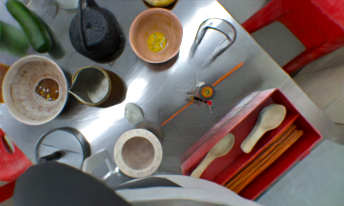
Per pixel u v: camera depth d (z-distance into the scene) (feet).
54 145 1.650
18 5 1.538
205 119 1.626
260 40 3.995
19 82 1.577
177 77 1.628
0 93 1.590
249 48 1.601
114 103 1.574
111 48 1.521
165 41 1.599
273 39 3.985
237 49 1.605
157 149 1.314
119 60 1.643
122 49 1.641
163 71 1.632
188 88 1.626
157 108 1.639
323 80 2.719
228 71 1.612
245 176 1.534
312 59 2.870
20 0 1.666
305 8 2.289
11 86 1.527
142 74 1.639
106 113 1.656
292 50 3.975
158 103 1.638
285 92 1.597
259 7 3.981
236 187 1.538
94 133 1.664
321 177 1.539
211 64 1.616
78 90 1.480
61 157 1.618
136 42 1.538
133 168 1.358
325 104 2.247
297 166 1.604
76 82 1.421
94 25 1.429
